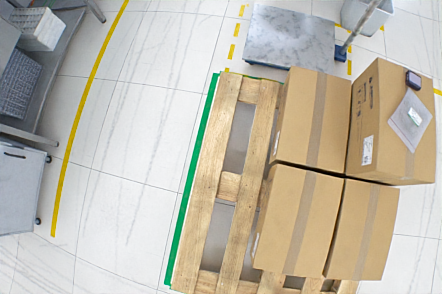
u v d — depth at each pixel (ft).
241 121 4.401
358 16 3.982
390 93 2.252
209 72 4.610
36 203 4.108
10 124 4.112
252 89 4.067
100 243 4.203
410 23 4.543
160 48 4.792
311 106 3.088
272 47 4.258
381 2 3.890
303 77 3.163
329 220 2.830
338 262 2.725
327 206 2.861
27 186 3.805
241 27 4.743
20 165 3.561
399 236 3.798
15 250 4.289
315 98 3.101
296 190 2.925
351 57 4.471
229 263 3.567
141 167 4.392
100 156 4.490
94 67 4.856
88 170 4.463
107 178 4.406
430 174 2.065
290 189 2.933
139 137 4.492
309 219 2.853
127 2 5.132
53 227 4.318
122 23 5.014
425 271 3.594
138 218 4.239
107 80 4.765
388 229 2.729
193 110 4.502
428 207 3.820
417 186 3.923
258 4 4.455
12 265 4.231
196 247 3.644
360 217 2.799
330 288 3.767
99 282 4.069
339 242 2.770
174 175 4.324
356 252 2.724
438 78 4.252
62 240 4.261
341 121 3.025
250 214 3.673
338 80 3.123
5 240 4.349
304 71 3.177
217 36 4.741
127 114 4.592
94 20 5.131
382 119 2.213
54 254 4.218
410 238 3.760
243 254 3.576
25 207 3.776
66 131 4.650
